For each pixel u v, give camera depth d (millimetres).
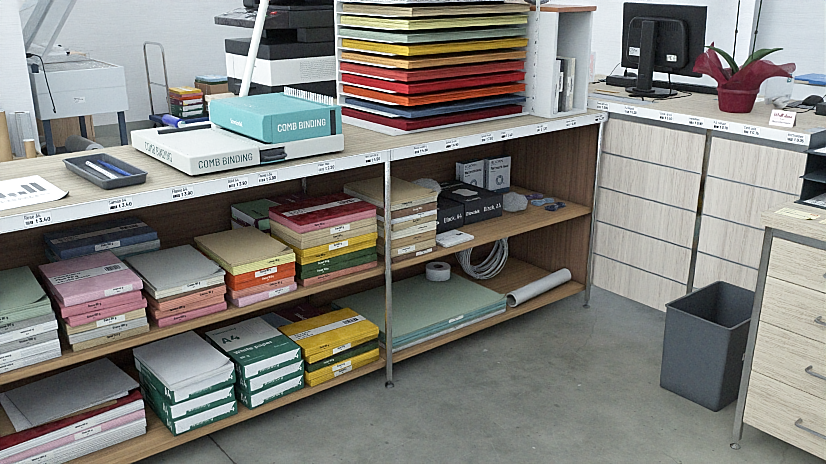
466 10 2753
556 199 3461
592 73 3718
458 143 2691
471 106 2890
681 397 2736
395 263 2703
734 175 2807
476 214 3131
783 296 2207
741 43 5740
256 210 2753
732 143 2787
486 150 3623
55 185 2077
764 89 6171
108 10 6773
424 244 2786
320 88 3223
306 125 2339
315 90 3211
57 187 2058
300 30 3136
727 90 2894
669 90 3391
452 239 2903
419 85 2704
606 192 3289
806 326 2170
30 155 4234
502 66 2939
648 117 3027
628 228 3236
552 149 3453
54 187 2052
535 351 3069
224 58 7577
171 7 7118
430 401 2712
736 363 2626
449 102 2918
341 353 2660
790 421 2268
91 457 2227
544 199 3425
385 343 2752
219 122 2474
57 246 2316
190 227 2767
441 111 2801
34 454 2145
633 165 3151
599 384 2823
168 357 2423
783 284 2200
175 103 7048
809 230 2094
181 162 2174
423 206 2732
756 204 2762
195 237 2524
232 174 2189
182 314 2242
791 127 2656
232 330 2659
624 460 2383
